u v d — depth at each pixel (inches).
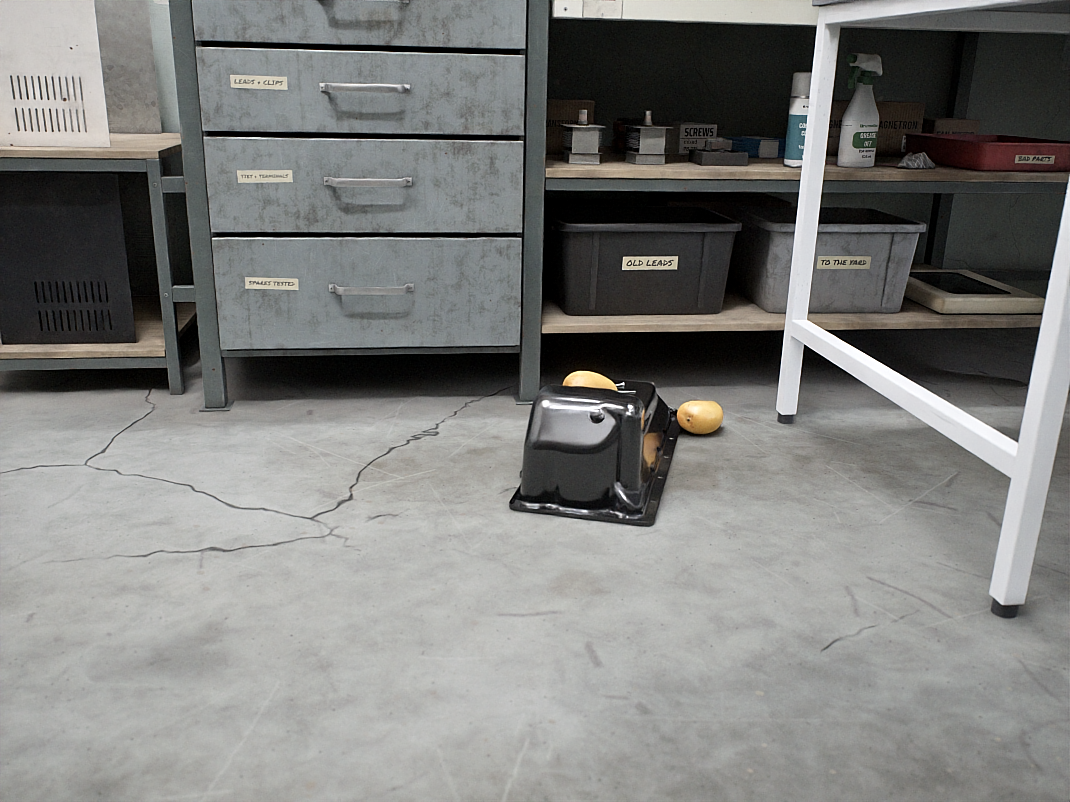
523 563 54.19
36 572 52.03
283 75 69.69
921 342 102.93
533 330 78.90
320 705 41.62
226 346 75.35
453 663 44.82
